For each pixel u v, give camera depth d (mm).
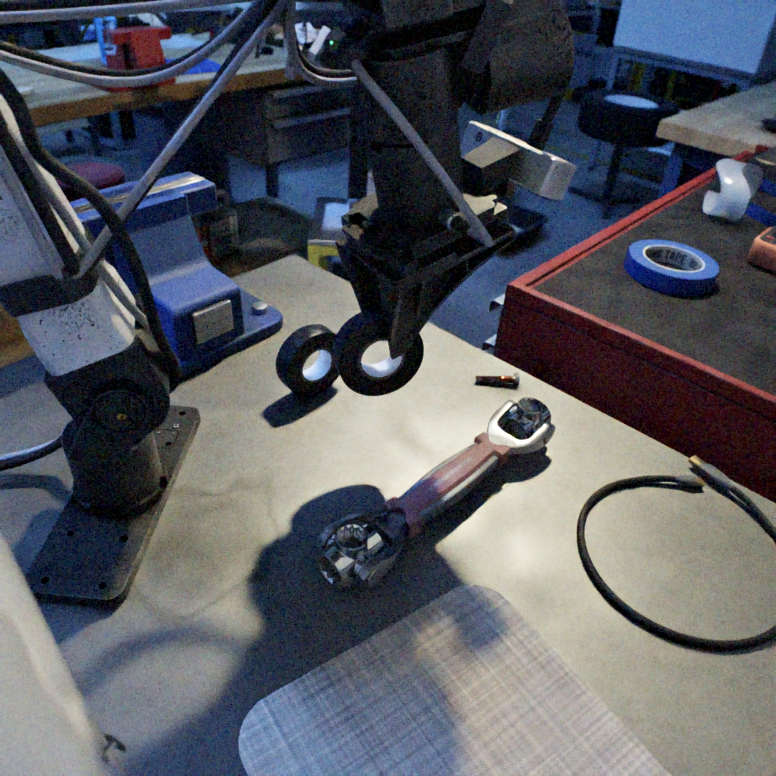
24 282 328
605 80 6382
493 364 649
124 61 1502
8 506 465
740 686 380
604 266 823
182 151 2623
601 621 415
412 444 546
